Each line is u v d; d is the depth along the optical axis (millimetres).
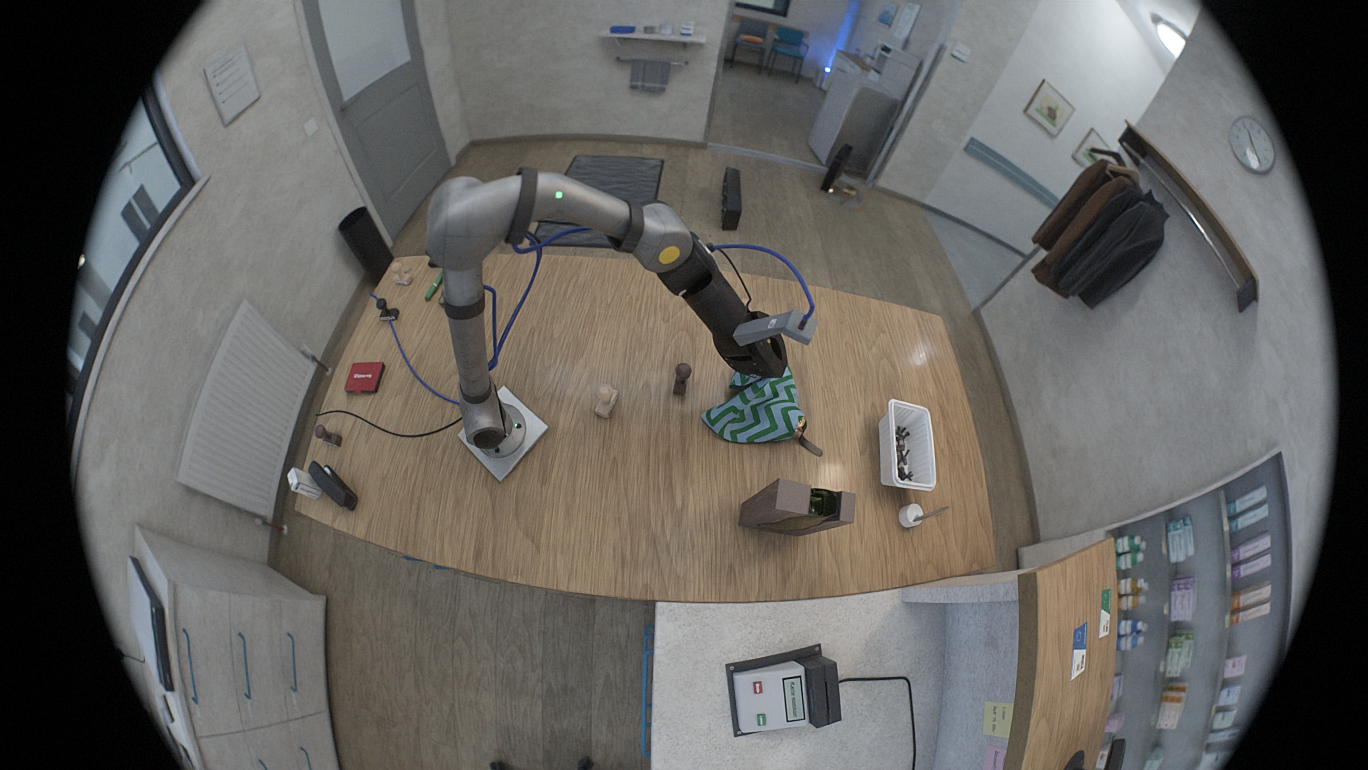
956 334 2045
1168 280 648
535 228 1875
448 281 302
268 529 809
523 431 618
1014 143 1878
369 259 1356
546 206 279
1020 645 292
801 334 427
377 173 1354
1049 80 1207
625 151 2371
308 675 549
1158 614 497
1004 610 440
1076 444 1285
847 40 3586
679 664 506
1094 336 1180
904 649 550
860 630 564
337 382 595
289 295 945
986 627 468
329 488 456
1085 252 940
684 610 550
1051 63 1066
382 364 624
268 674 349
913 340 900
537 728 878
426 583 1032
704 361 763
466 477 581
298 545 898
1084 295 1105
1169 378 698
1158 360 764
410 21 911
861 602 589
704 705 477
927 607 593
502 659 978
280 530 886
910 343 893
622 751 893
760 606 568
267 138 472
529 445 619
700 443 684
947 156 2232
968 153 2139
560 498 599
